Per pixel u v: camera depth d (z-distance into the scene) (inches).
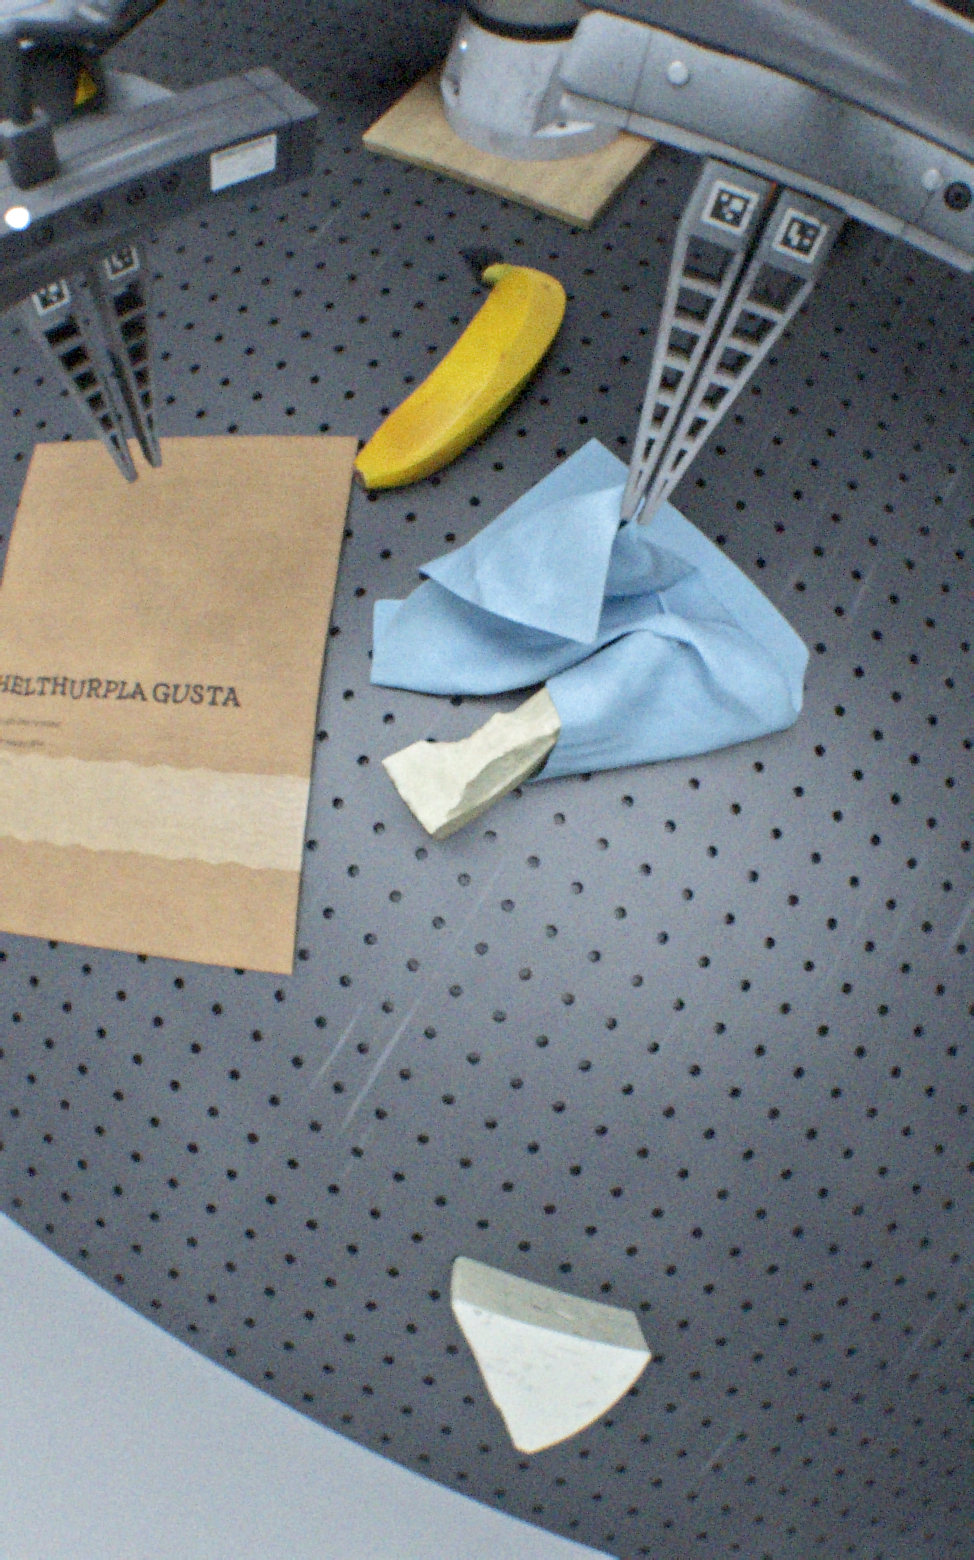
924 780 15.88
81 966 15.83
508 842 15.92
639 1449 14.55
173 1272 15.33
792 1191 15.11
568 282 17.17
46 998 15.77
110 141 6.31
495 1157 15.32
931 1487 14.18
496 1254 15.11
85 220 6.41
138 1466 11.02
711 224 7.42
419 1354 14.90
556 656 14.43
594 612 11.72
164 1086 15.55
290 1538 11.17
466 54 14.89
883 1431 14.42
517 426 16.79
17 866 15.86
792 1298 14.86
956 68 4.20
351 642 16.37
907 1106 15.22
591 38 6.02
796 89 6.03
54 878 15.82
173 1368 14.02
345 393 17.00
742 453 16.64
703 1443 14.53
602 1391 13.24
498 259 16.46
